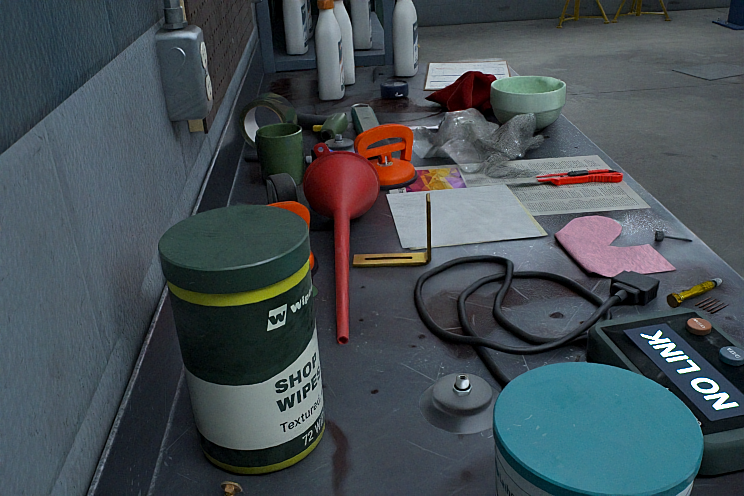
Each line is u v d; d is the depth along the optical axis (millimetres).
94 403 543
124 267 640
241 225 619
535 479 468
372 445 678
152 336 688
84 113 567
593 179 1222
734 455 610
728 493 605
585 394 534
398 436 688
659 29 6837
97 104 600
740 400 652
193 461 671
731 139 3989
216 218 635
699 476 623
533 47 6396
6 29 439
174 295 587
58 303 486
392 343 827
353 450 673
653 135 4114
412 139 1279
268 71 2144
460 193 1206
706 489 610
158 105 812
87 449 519
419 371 777
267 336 587
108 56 642
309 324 624
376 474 645
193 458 675
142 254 701
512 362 784
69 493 480
